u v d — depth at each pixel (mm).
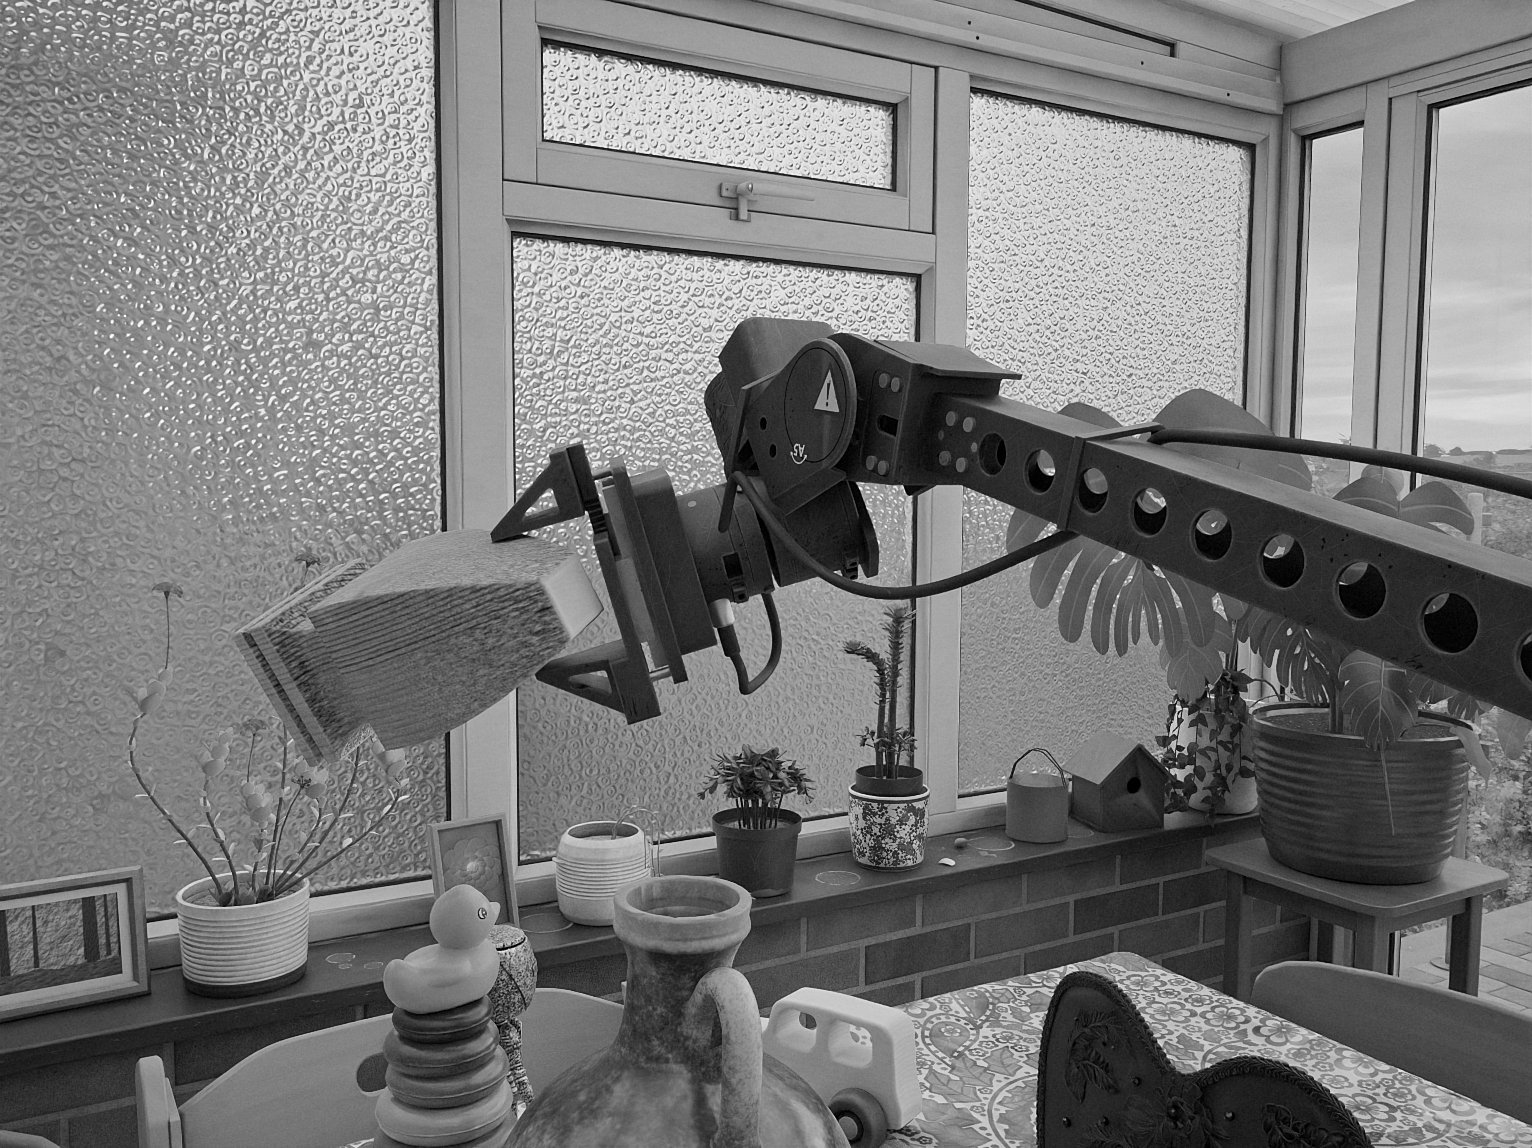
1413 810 2094
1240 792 2460
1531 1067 1101
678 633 610
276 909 1597
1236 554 401
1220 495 405
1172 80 2434
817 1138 589
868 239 2155
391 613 590
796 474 566
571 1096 594
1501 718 2040
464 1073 703
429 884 1868
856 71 2126
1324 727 2268
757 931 1979
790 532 612
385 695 612
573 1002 1198
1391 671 2058
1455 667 342
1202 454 2122
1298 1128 617
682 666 609
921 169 2206
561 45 1891
